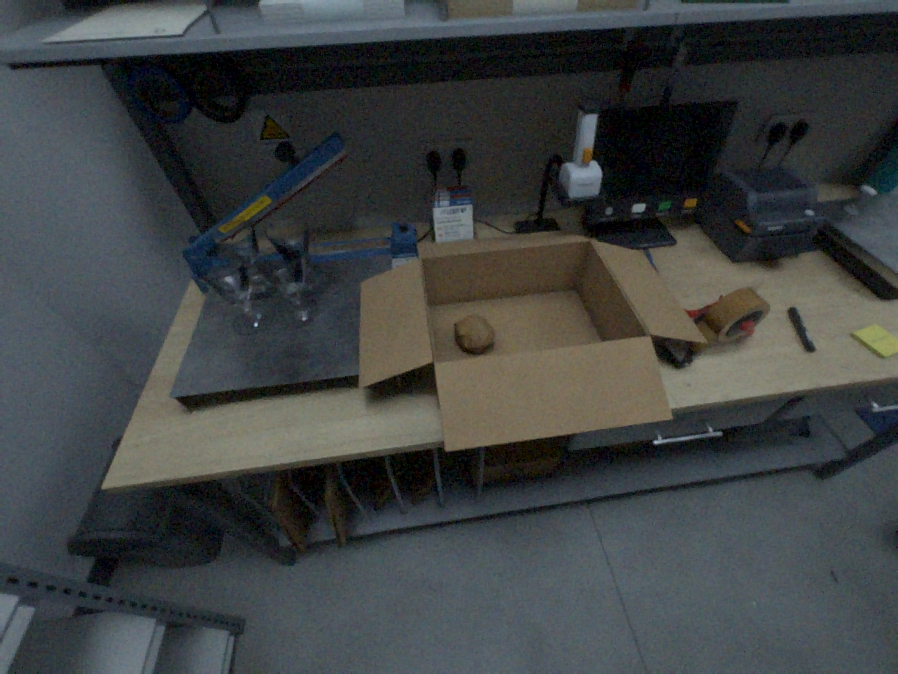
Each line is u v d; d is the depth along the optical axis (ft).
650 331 2.394
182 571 4.657
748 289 2.577
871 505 5.011
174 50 1.959
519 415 2.211
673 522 4.919
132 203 3.570
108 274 4.083
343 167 3.596
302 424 2.602
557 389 2.260
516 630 4.244
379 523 4.388
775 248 3.309
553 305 3.264
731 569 4.580
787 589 4.444
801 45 3.265
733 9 2.168
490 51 2.984
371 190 3.801
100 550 3.626
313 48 2.816
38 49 1.884
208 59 2.666
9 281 3.891
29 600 2.162
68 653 2.938
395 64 3.054
